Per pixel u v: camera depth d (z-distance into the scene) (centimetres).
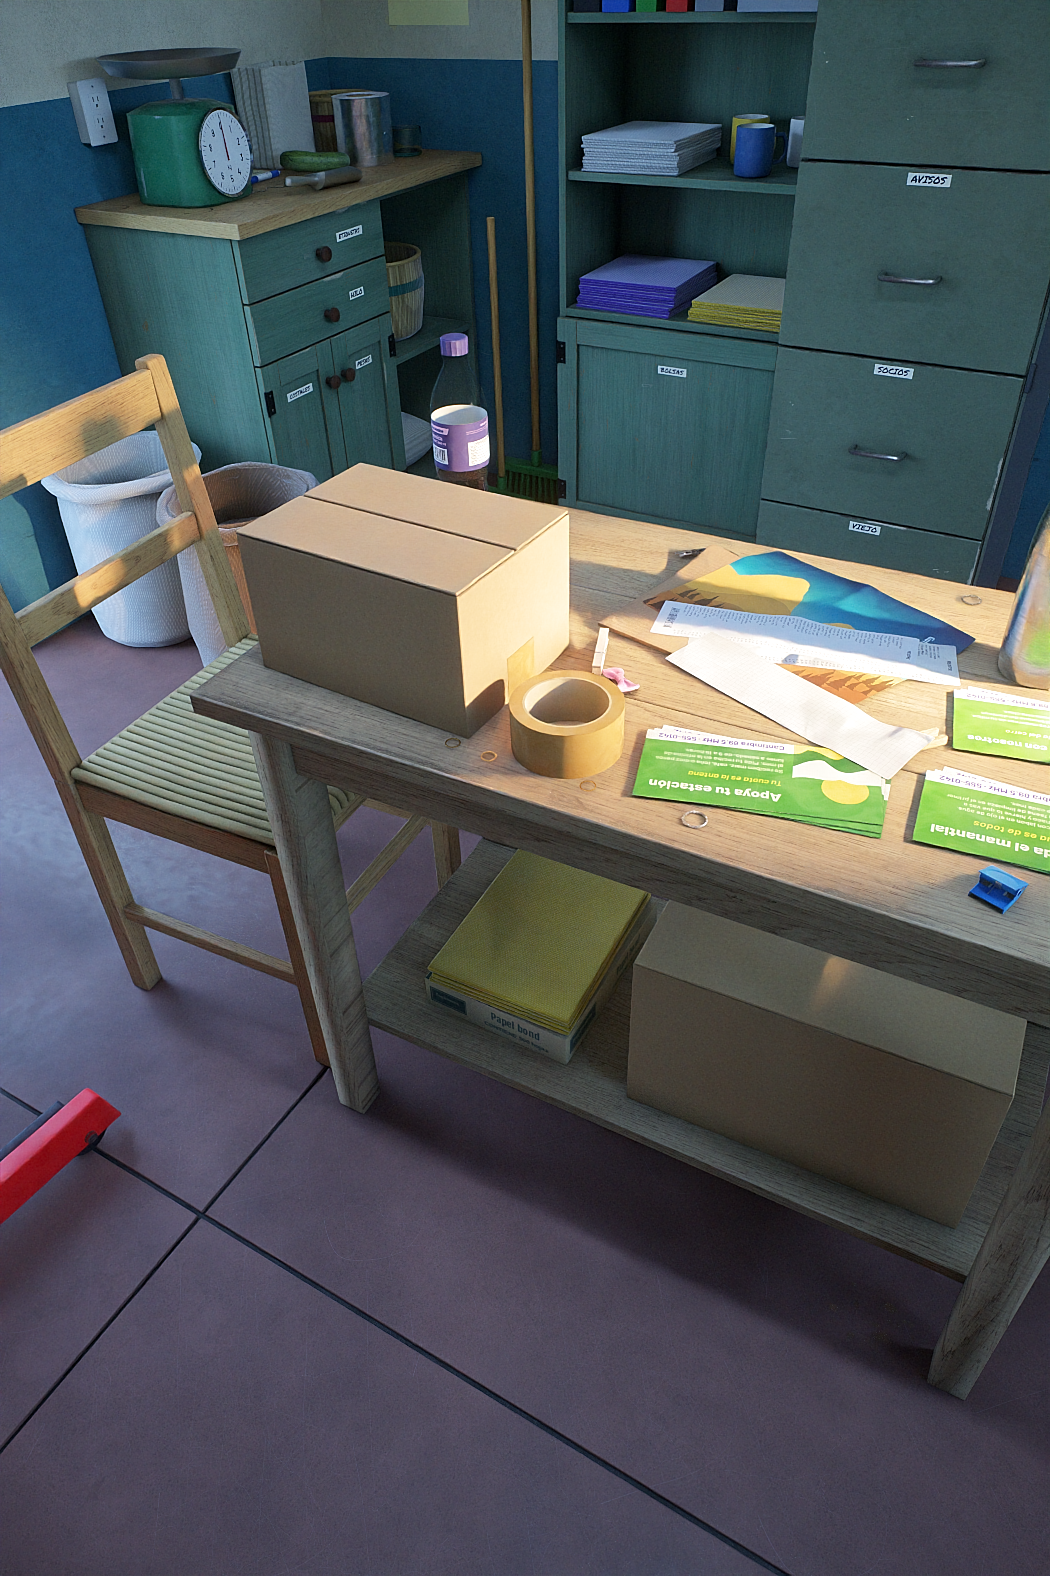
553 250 283.1
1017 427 199.4
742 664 107.1
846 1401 121.2
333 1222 140.1
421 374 322.2
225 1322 130.4
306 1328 129.5
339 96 260.2
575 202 247.5
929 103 172.5
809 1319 128.4
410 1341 128.1
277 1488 116.2
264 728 104.7
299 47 276.3
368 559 95.7
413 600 93.4
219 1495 115.8
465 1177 144.6
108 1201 143.5
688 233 262.4
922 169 178.1
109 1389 124.7
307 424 254.5
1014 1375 122.8
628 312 252.0
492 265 266.4
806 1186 123.7
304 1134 150.6
